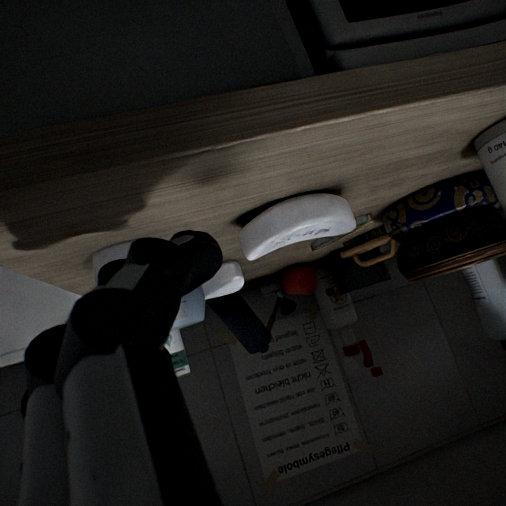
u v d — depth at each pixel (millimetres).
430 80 196
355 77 190
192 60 207
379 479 719
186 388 743
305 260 657
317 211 272
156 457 54
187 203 226
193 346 764
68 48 200
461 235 362
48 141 162
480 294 635
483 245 355
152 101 198
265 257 499
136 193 192
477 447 724
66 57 198
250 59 212
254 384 759
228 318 568
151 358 69
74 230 214
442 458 722
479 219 365
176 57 206
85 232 222
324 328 805
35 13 202
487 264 624
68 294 593
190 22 213
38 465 77
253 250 273
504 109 236
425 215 381
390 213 414
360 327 817
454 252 362
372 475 746
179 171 183
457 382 814
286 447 738
